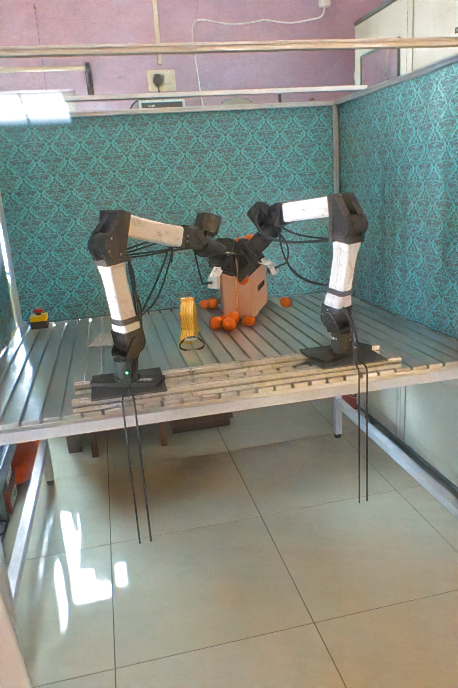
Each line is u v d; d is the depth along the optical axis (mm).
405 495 2362
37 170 2338
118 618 1795
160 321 2380
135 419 1501
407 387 2487
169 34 3147
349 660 1583
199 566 2012
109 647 1684
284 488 2477
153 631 1733
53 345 2121
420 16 2060
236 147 2484
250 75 3295
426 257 1970
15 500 2515
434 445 2318
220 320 2169
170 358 1867
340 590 1851
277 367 1701
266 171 2543
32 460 2708
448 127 1758
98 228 1454
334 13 3311
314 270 2708
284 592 1858
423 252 1993
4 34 2975
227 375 1683
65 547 2170
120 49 1266
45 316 2386
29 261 2422
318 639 1662
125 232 1427
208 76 3247
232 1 3175
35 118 2269
